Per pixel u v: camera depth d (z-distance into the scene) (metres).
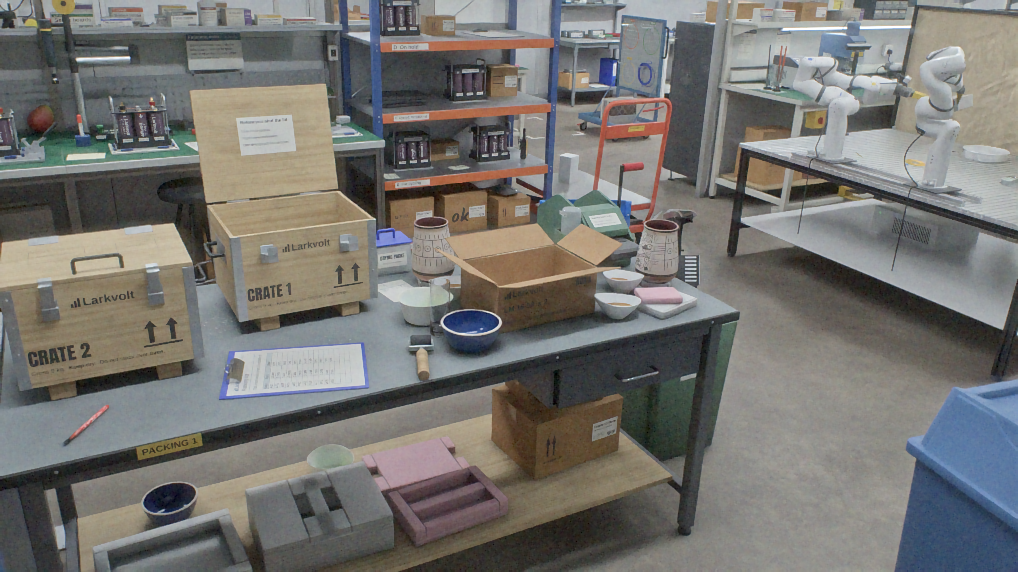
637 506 2.692
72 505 2.307
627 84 8.429
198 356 1.832
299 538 2.062
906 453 3.030
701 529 2.592
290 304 2.066
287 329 2.076
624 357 2.184
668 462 2.933
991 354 3.828
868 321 4.144
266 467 2.837
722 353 2.864
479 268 2.233
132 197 4.297
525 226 2.383
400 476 2.470
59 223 4.175
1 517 1.594
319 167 2.303
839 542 2.552
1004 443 1.609
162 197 3.712
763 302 4.337
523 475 2.532
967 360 3.763
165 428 1.636
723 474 2.874
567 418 2.495
